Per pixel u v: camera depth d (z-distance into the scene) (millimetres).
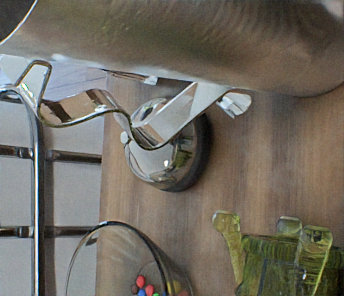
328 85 390
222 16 284
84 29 247
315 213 403
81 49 262
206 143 476
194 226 490
